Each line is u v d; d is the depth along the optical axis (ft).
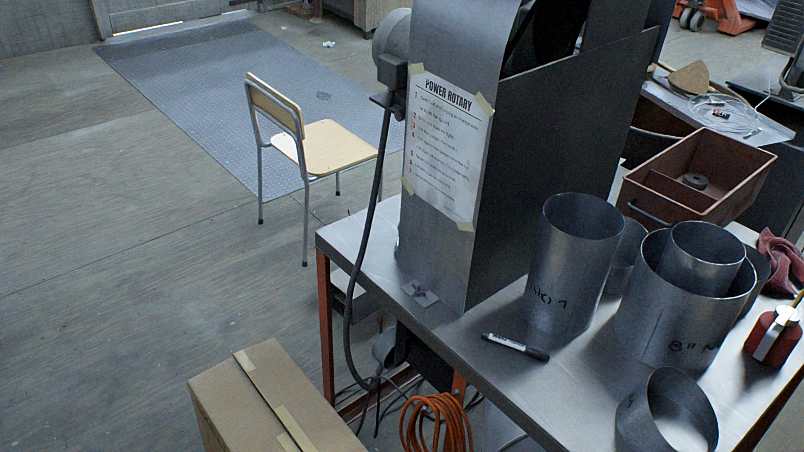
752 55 15.952
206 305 7.763
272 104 7.573
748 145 5.304
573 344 3.998
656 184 5.099
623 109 4.259
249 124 11.651
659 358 3.807
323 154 8.209
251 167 10.422
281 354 4.567
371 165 10.678
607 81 3.909
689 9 17.074
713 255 3.811
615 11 3.559
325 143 8.451
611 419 3.541
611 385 3.741
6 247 8.488
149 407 6.511
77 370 6.857
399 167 10.667
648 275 3.645
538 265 3.876
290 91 12.905
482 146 3.366
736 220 7.656
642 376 3.808
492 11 3.029
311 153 8.216
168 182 9.965
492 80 3.134
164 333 7.355
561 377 3.773
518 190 3.840
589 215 4.010
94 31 14.530
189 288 7.998
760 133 5.991
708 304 3.466
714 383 3.790
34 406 6.457
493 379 3.736
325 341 5.542
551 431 3.458
